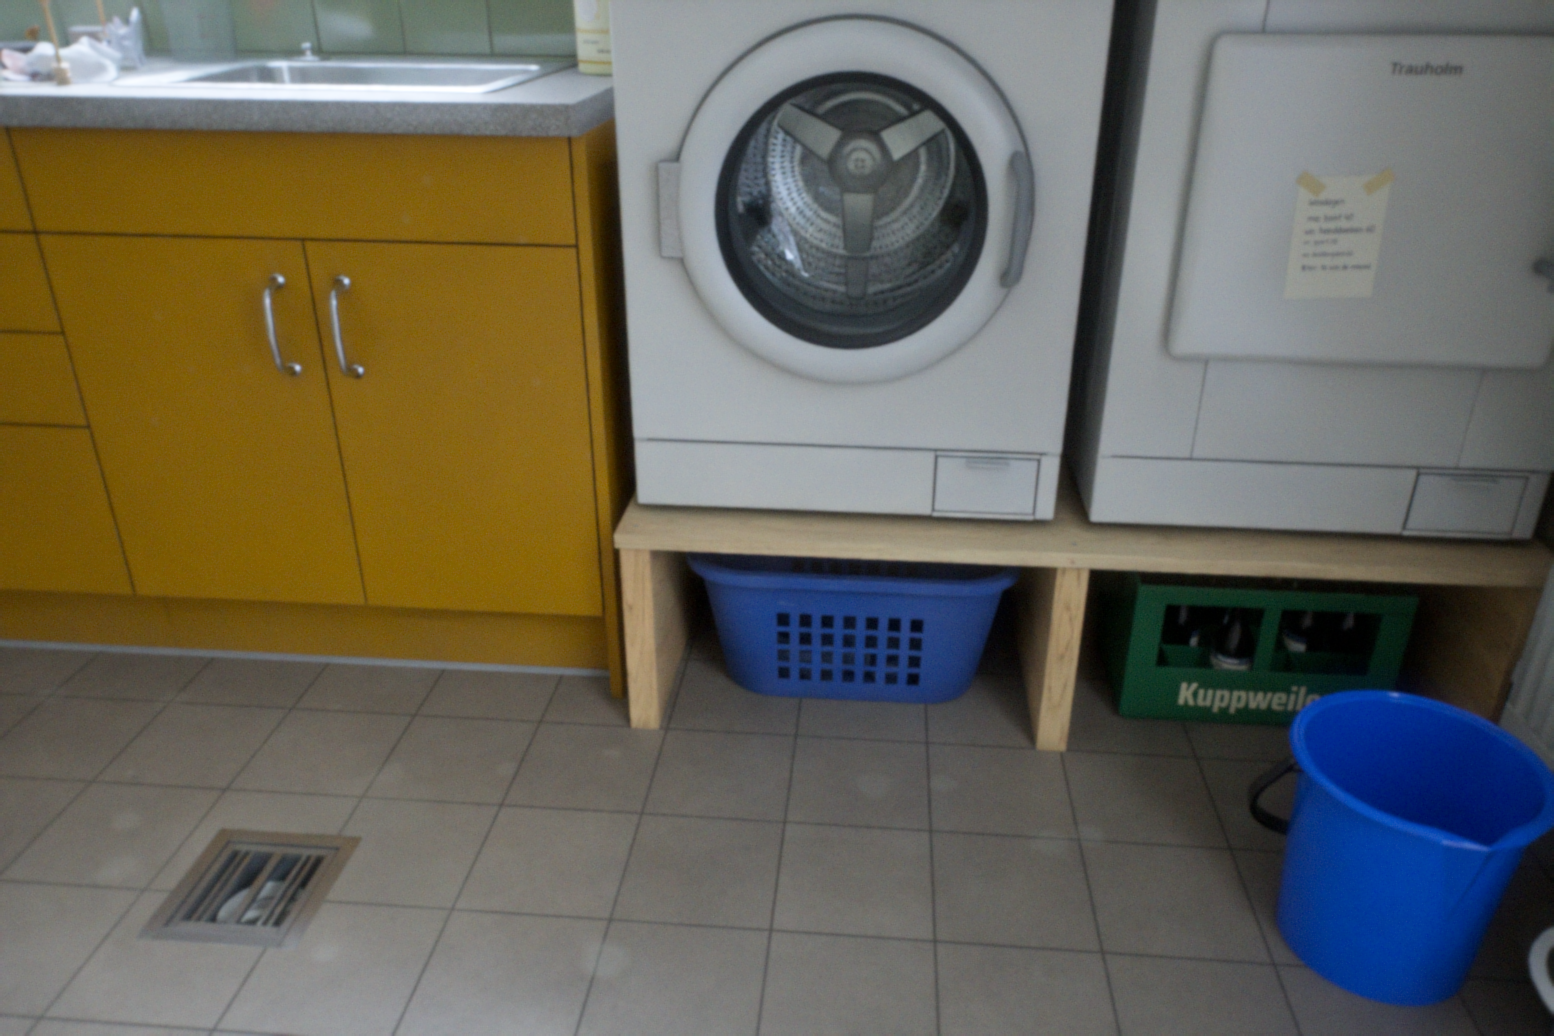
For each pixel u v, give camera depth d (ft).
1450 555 5.259
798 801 5.413
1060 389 5.161
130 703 6.096
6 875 4.955
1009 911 4.795
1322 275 4.720
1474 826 4.586
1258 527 5.376
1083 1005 4.366
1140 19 4.771
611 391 5.600
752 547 5.370
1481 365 4.834
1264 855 5.106
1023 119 4.688
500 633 6.290
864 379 5.073
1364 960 4.334
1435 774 4.686
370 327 5.366
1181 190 4.756
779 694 6.162
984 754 5.742
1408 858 4.065
